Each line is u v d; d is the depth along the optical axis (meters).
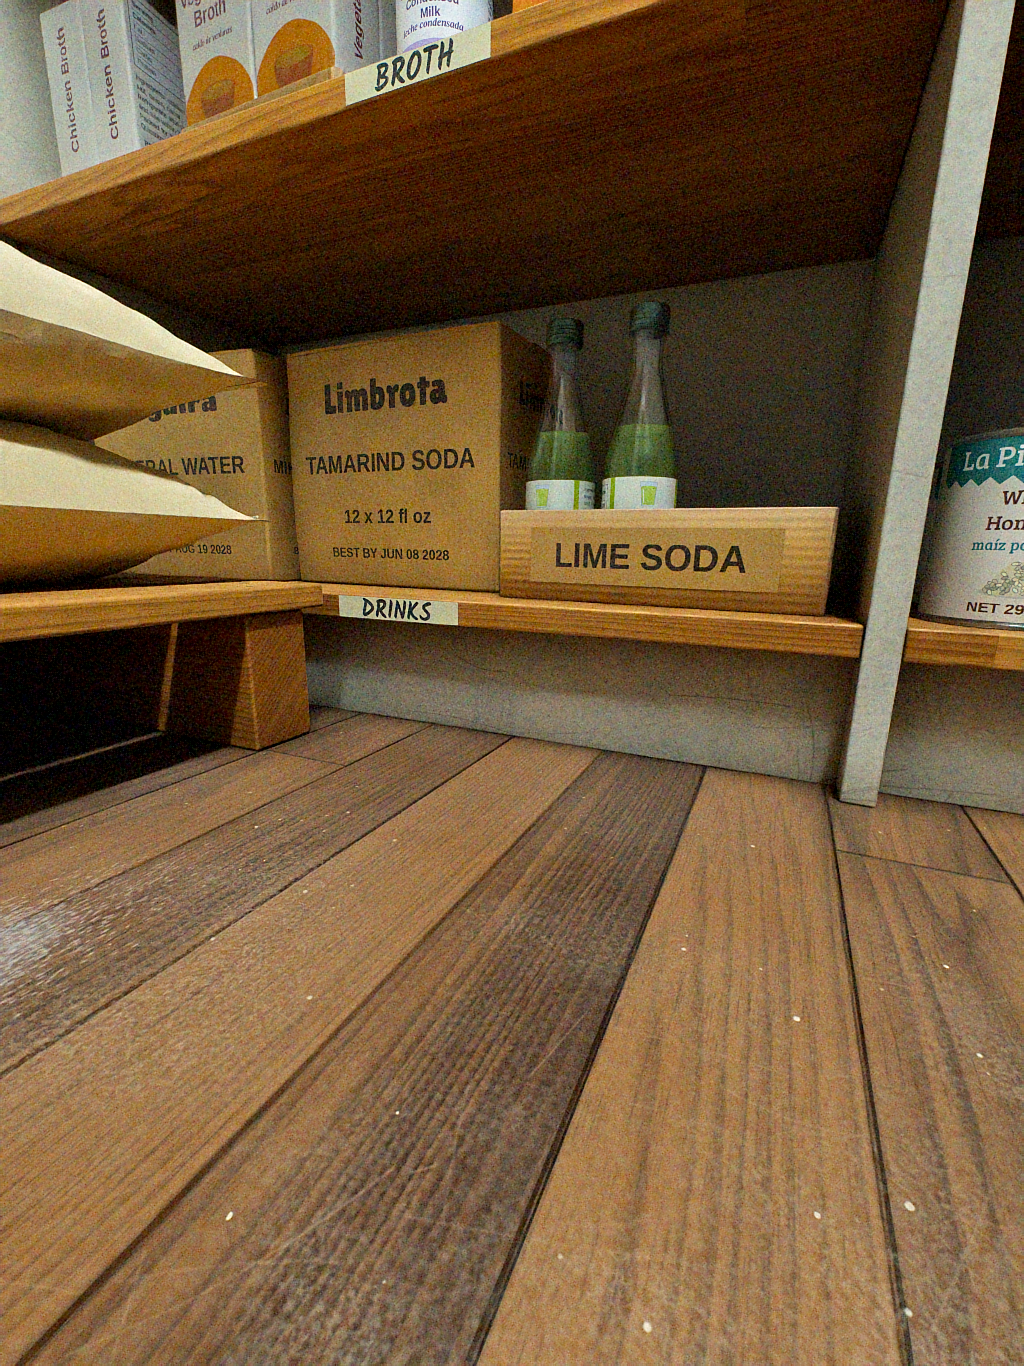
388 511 0.610
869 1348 0.125
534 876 0.303
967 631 0.355
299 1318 0.128
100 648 0.527
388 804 0.383
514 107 0.435
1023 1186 0.158
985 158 0.306
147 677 0.509
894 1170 0.162
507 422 0.554
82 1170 0.157
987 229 0.583
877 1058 0.197
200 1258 0.139
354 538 0.637
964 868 0.319
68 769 0.431
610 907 0.278
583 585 0.494
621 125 0.451
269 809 0.373
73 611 0.334
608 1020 0.212
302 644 0.504
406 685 0.563
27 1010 0.210
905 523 0.353
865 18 0.357
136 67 0.588
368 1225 0.146
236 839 0.334
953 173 0.312
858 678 0.381
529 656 0.505
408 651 0.554
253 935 0.253
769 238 0.608
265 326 0.885
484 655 0.522
